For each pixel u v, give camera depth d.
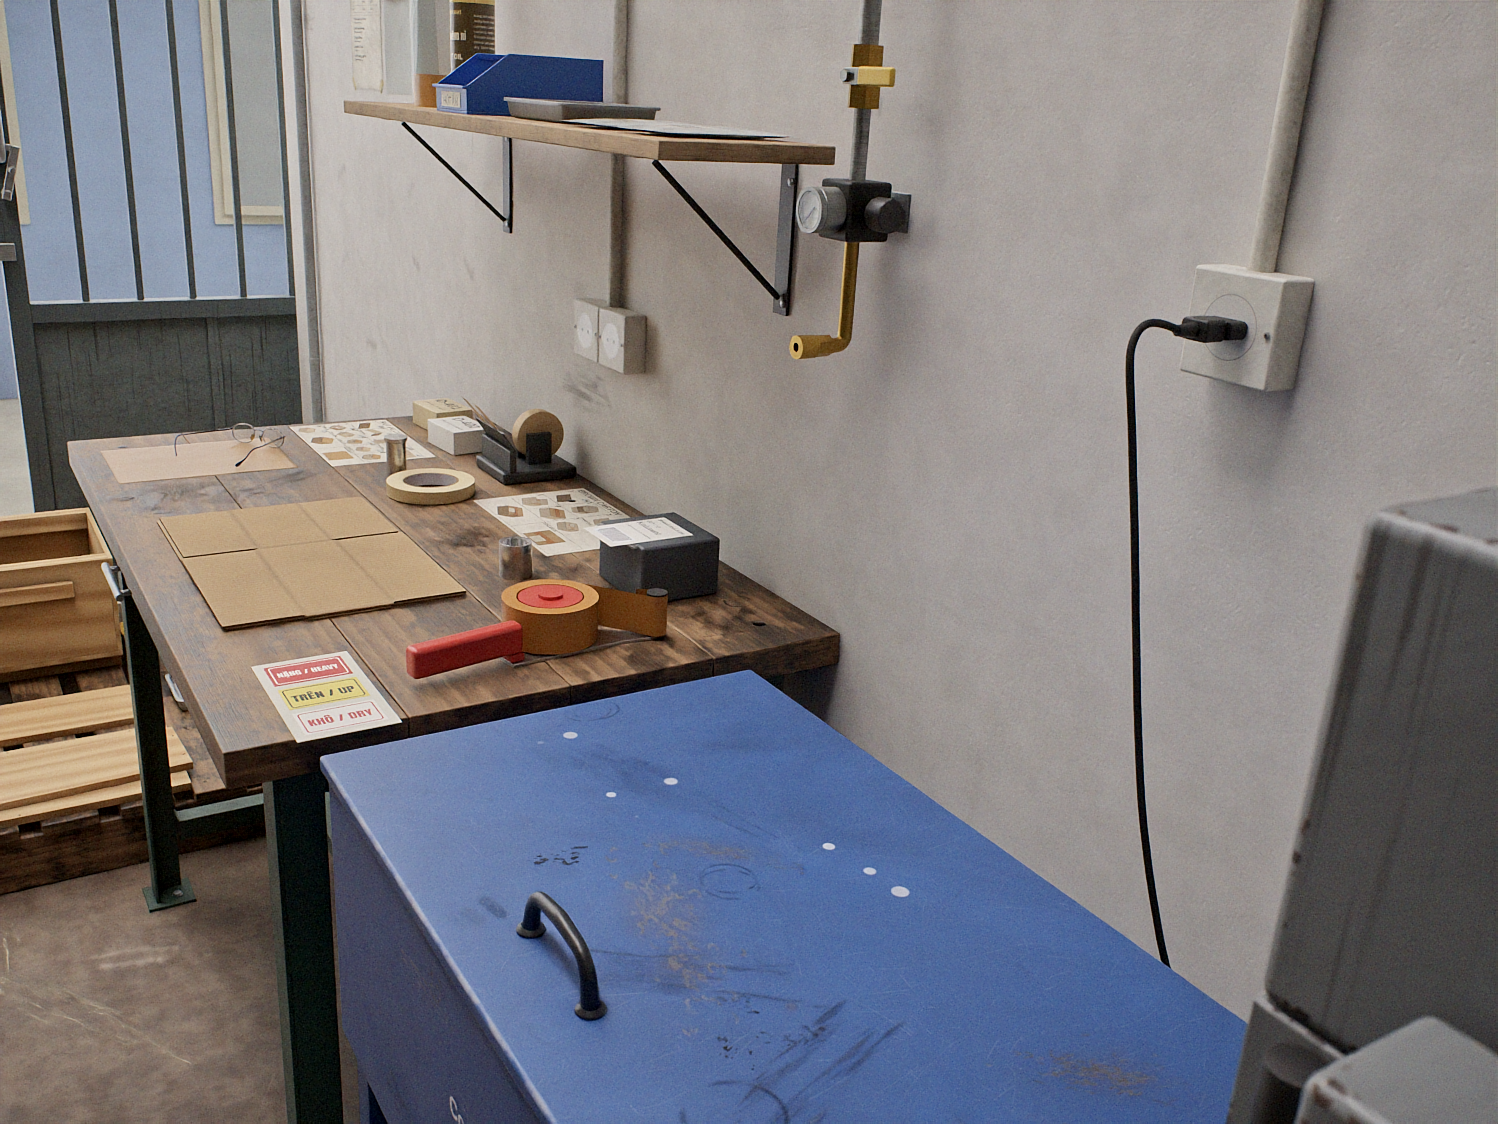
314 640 1.474
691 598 1.661
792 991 0.909
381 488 2.025
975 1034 0.877
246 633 1.482
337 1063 1.443
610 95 1.900
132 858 2.523
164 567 1.659
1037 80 1.200
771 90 1.557
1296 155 0.990
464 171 2.418
